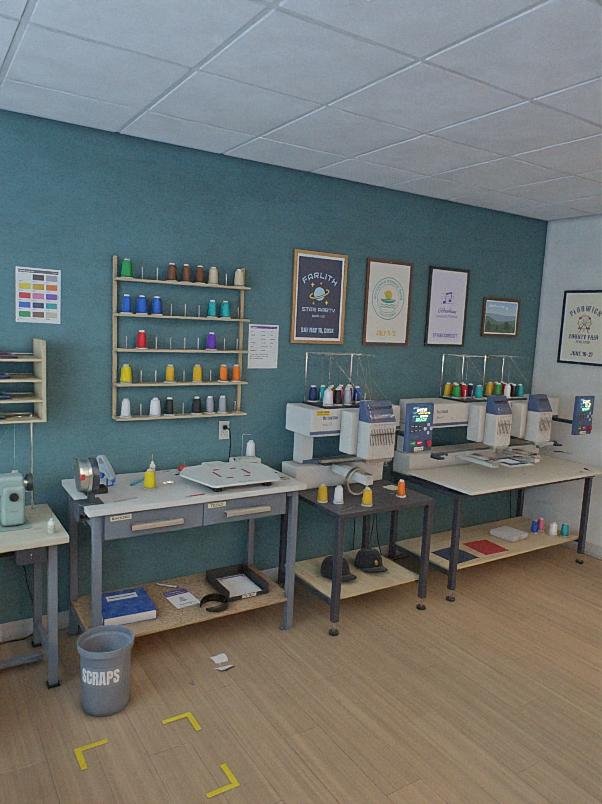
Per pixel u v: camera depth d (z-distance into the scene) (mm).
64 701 2825
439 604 3996
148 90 2621
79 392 3345
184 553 3823
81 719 2706
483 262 4896
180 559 3813
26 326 3157
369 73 2332
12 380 2919
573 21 1871
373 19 1917
